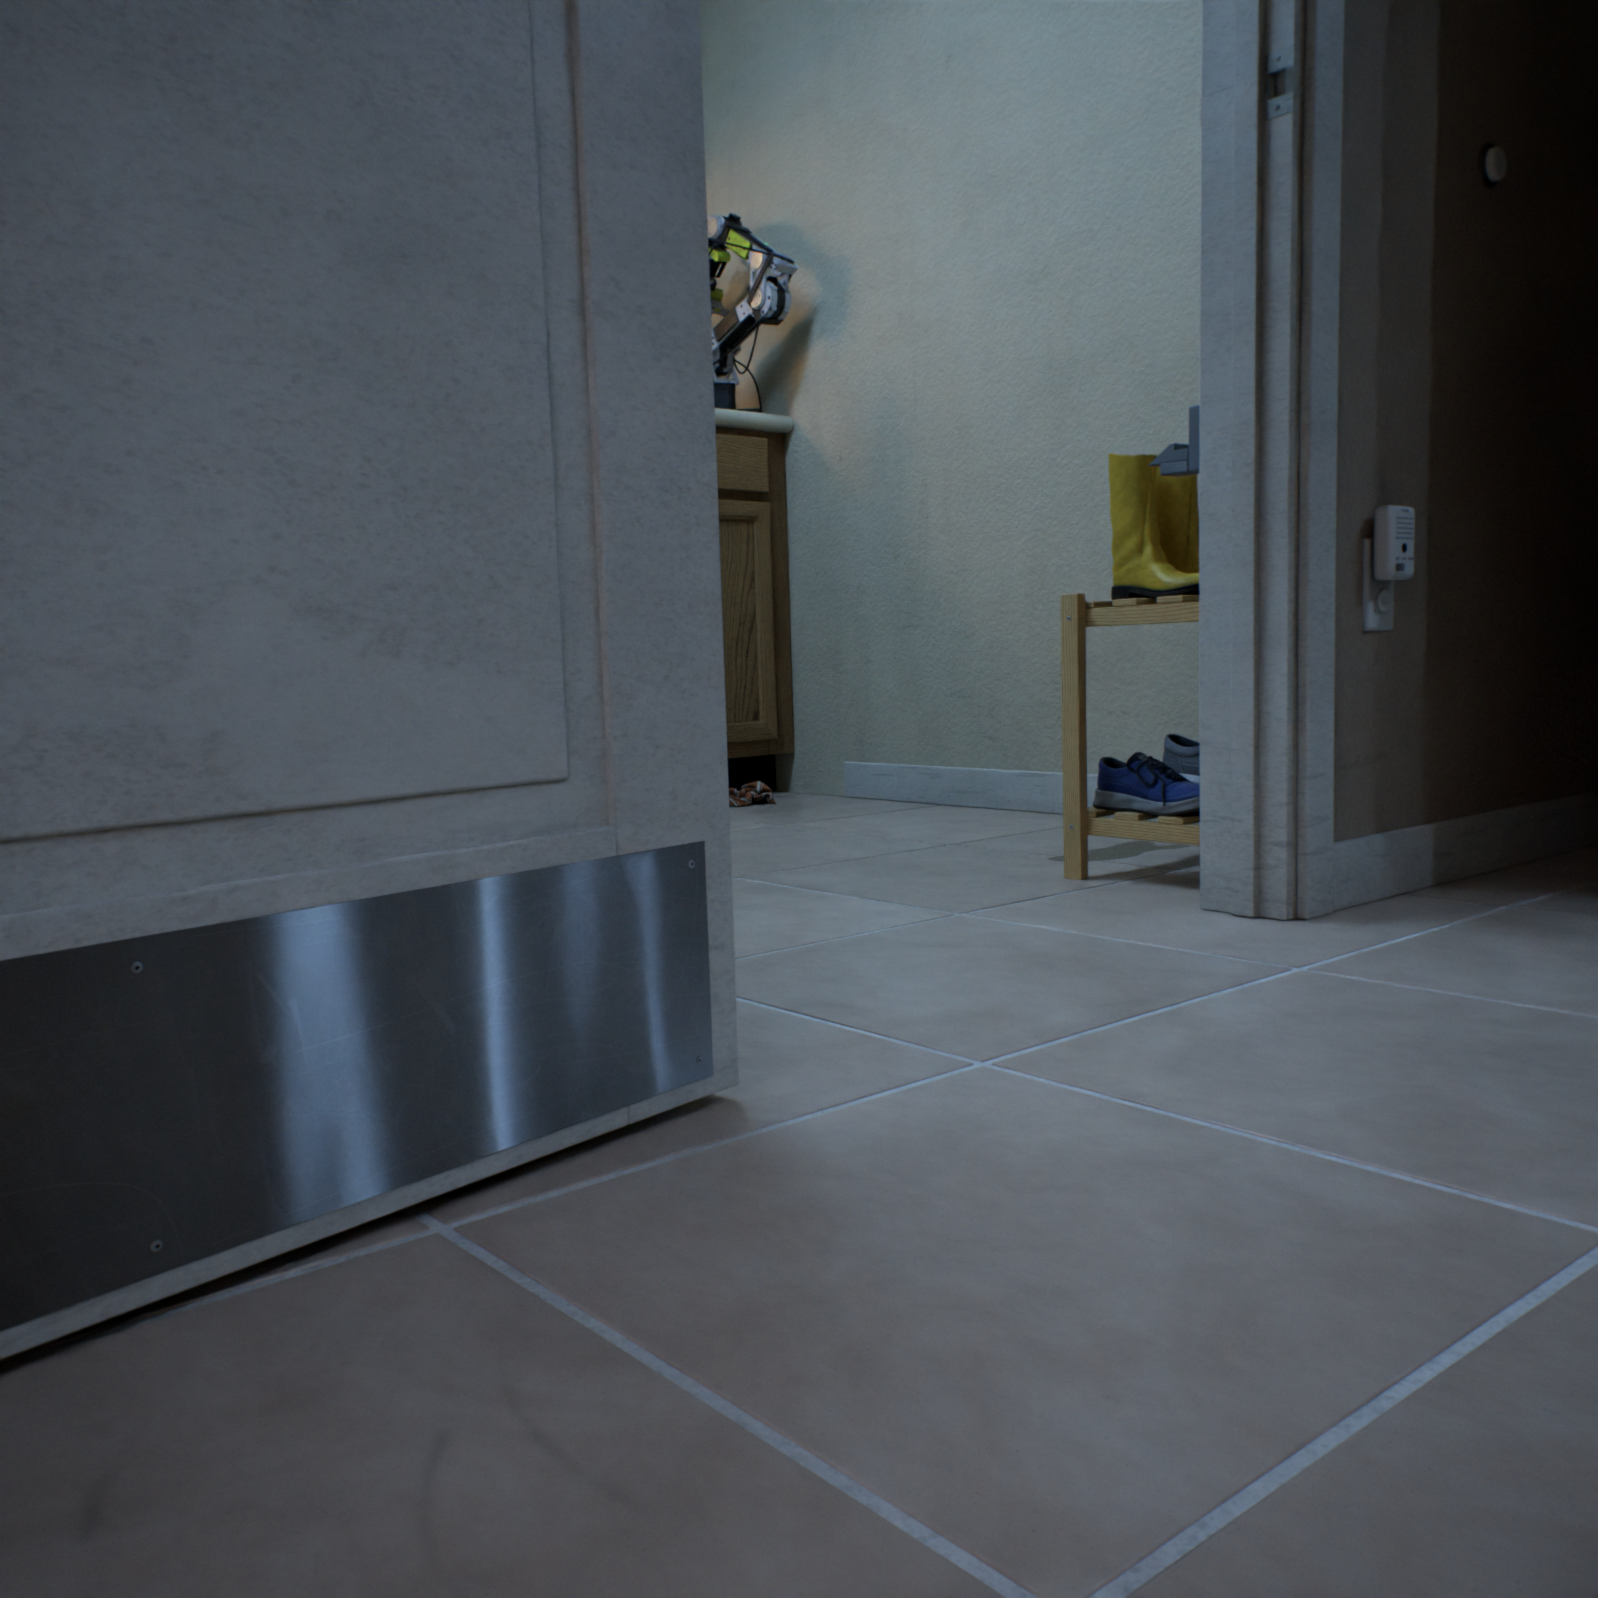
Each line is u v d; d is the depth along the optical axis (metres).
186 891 0.743
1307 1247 0.790
